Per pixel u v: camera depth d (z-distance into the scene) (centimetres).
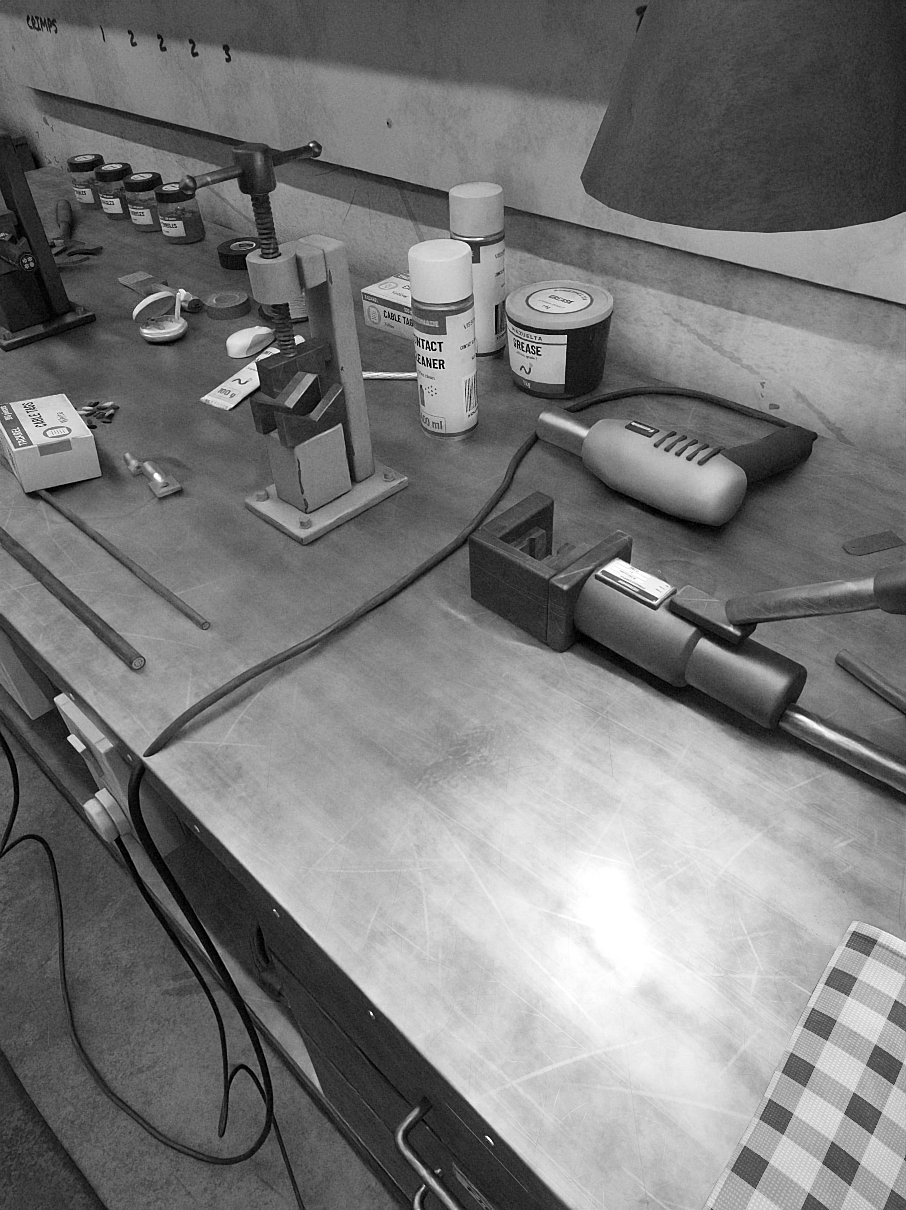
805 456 88.6
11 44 179.9
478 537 71.9
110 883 159.7
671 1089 46.2
